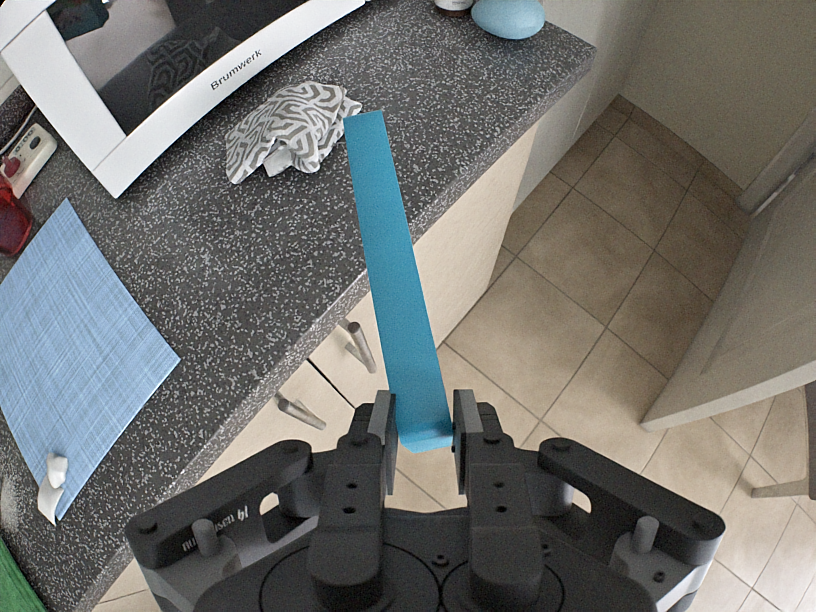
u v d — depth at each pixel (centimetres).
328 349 52.0
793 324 66.4
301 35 41.4
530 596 6.3
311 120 34.7
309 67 42.7
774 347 67.7
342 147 38.8
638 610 5.9
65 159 40.4
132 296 34.4
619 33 92.7
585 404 120.2
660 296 130.5
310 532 8.7
